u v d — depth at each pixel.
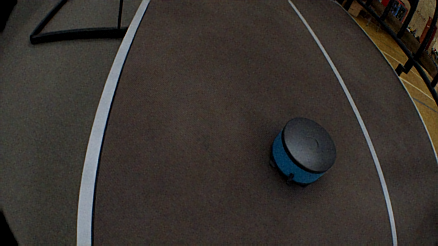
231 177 0.307
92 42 1.523
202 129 0.340
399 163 0.438
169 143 0.311
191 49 0.445
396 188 0.385
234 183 0.303
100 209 0.228
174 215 0.254
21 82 1.093
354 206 0.330
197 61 0.428
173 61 0.410
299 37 0.627
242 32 0.542
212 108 0.369
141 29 0.446
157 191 0.266
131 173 0.269
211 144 0.329
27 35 1.363
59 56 1.345
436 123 2.963
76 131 1.084
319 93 0.483
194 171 0.297
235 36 0.520
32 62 1.225
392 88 0.680
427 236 0.320
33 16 1.549
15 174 0.762
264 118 0.388
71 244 0.731
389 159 0.432
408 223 0.335
